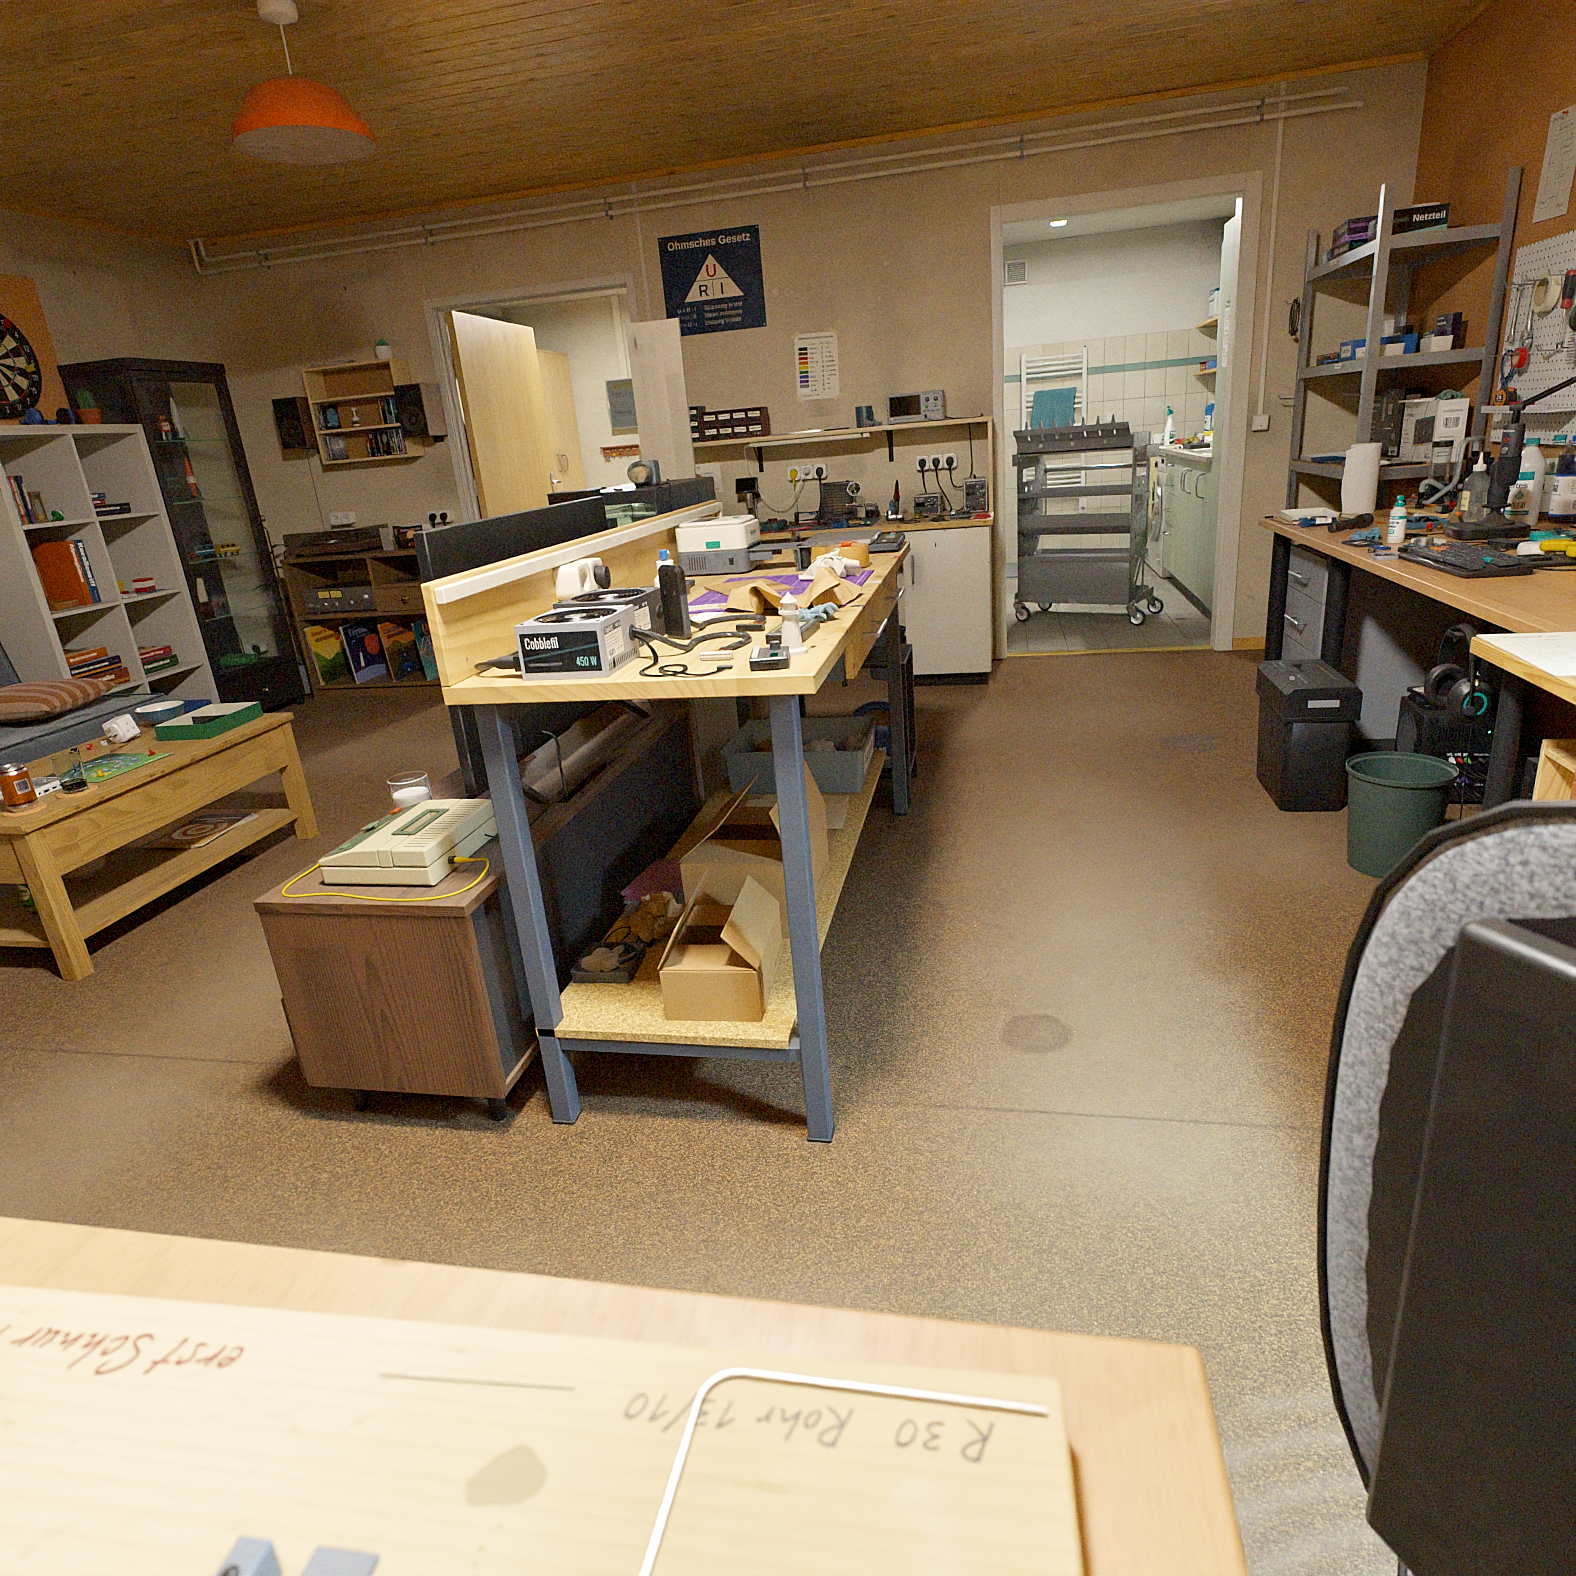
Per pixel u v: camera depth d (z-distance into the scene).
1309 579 3.324
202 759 2.955
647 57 3.277
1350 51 3.839
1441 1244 0.419
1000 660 5.031
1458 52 3.670
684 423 3.258
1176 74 3.926
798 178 4.518
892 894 2.622
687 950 1.779
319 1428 0.323
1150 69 3.839
